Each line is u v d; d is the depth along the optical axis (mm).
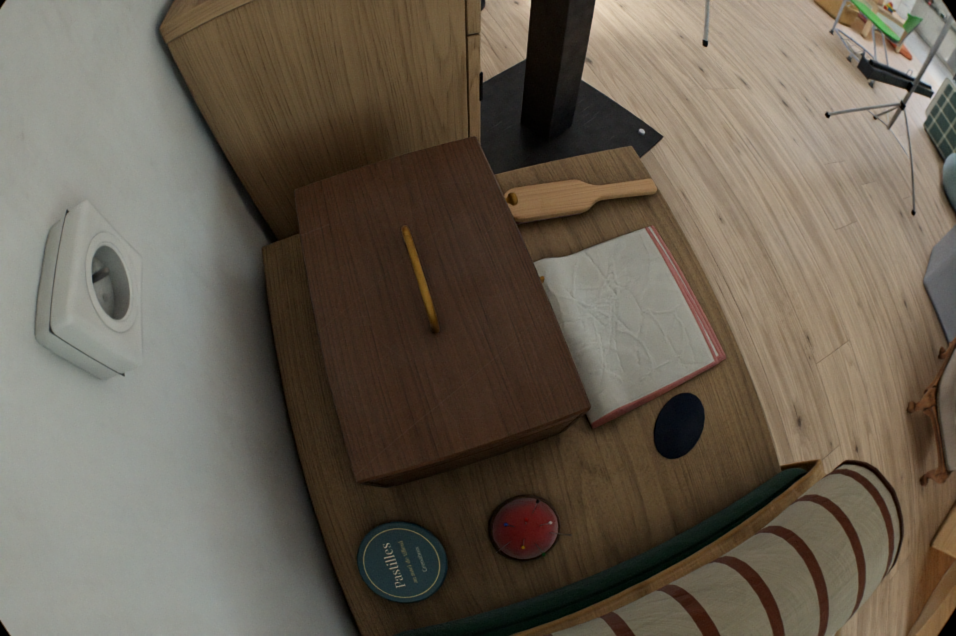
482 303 419
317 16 385
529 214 586
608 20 1471
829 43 1684
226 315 455
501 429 380
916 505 770
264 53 400
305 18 381
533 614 372
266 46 393
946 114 1176
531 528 433
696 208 1144
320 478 490
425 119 591
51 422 139
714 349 536
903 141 1401
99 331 166
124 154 268
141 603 148
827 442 901
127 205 272
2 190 109
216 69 388
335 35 418
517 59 1354
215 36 347
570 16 811
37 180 146
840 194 1196
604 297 558
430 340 408
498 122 1227
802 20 1748
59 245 155
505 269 431
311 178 617
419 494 486
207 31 336
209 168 483
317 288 426
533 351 403
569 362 400
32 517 94
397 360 401
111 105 239
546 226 603
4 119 99
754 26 1586
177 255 360
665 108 1284
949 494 742
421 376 396
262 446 443
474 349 405
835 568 217
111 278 203
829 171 1233
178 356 321
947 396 678
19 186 127
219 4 309
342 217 454
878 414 913
